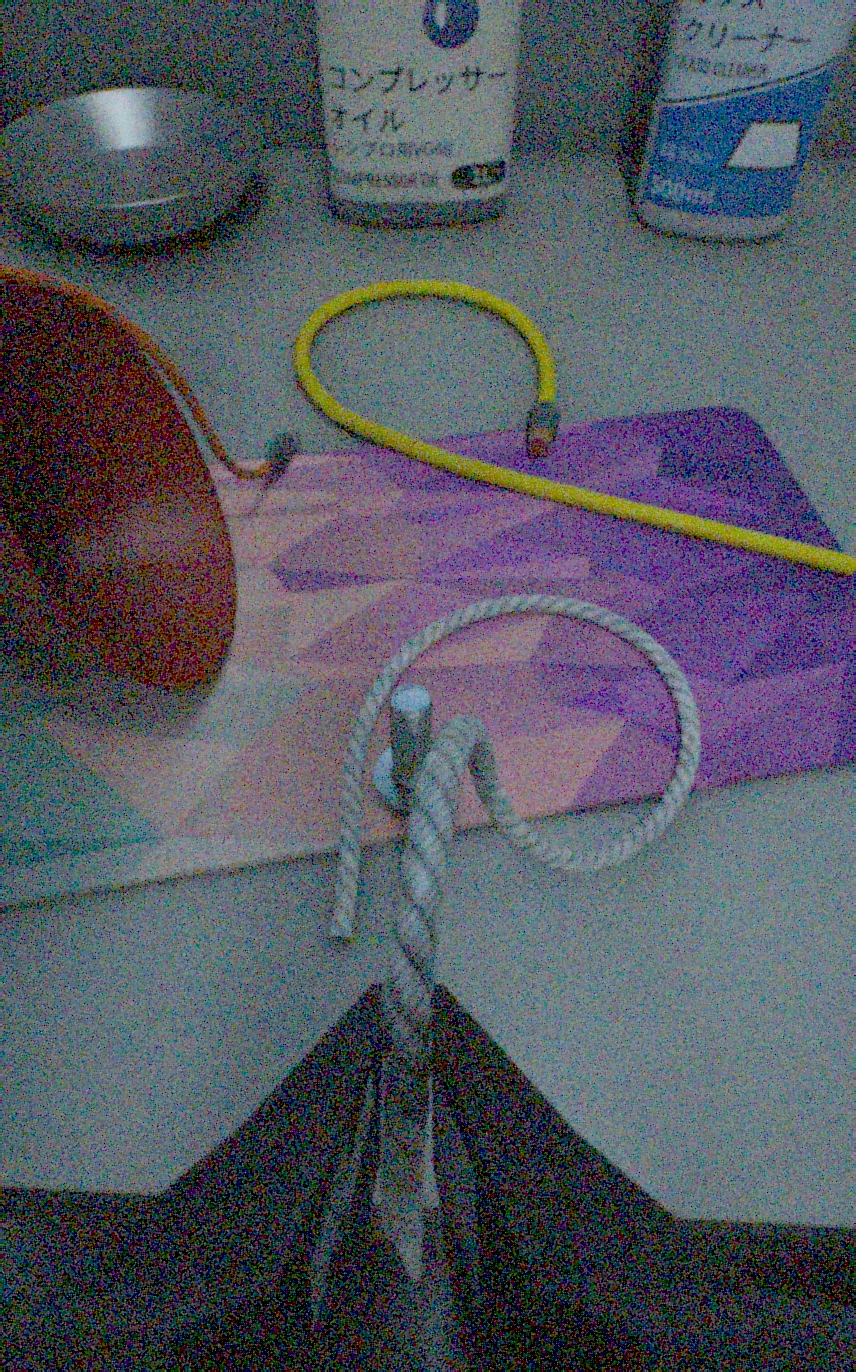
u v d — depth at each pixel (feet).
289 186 1.716
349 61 1.390
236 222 1.628
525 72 1.689
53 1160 0.697
